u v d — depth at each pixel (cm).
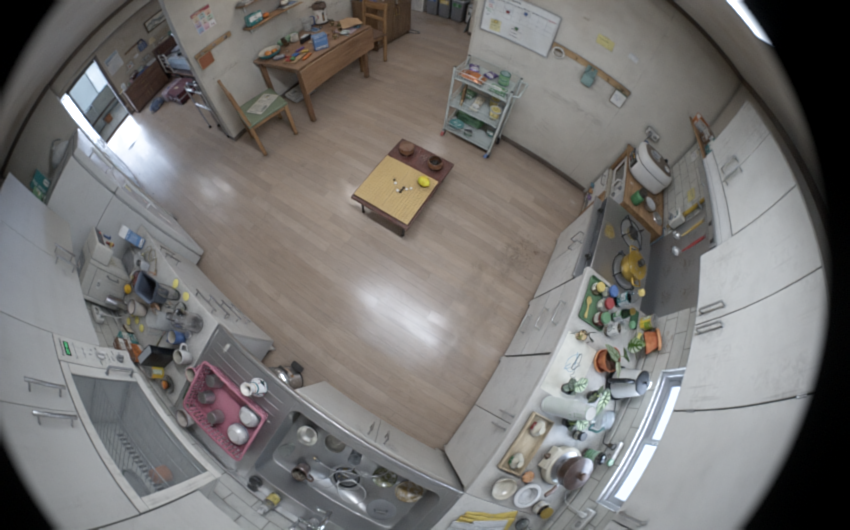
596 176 210.6
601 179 188.8
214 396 104.2
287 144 249.5
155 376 98.5
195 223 225.1
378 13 240.8
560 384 107.8
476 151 246.5
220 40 148.2
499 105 211.9
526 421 103.5
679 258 105.4
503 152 247.3
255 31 173.1
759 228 23.0
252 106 212.0
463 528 85.6
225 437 97.2
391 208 198.1
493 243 219.2
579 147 199.5
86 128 112.7
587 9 86.4
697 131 79.9
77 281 56.6
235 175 240.0
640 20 61.3
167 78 313.5
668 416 69.0
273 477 99.0
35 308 20.5
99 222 95.6
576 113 173.4
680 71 66.9
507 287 208.8
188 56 132.9
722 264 45.5
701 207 88.3
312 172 238.5
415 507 104.6
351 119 258.1
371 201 199.7
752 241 27.5
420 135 251.3
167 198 235.4
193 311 116.5
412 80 278.8
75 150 53.9
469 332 199.0
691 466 22.2
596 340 113.4
